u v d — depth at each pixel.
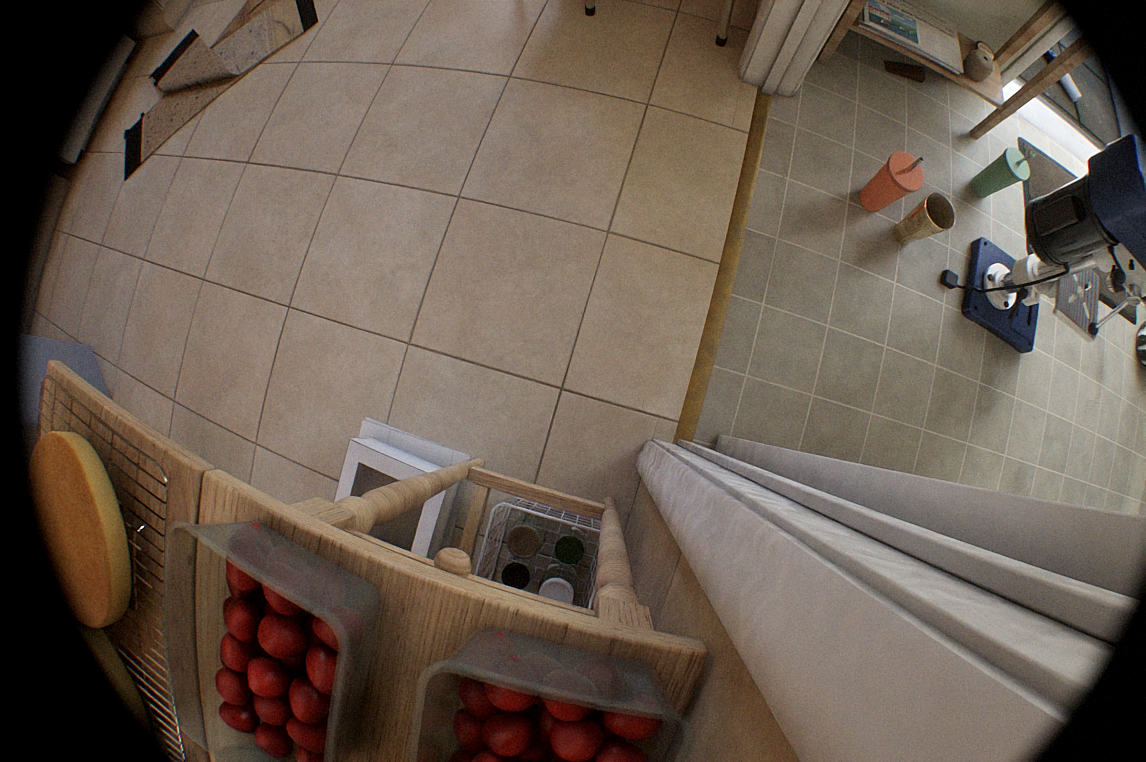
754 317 1.048
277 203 1.073
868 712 0.106
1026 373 1.038
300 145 1.084
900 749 0.085
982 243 1.023
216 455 1.026
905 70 1.082
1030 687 0.067
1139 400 1.030
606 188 1.069
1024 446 1.024
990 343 1.044
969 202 1.072
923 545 0.197
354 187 1.073
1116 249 0.570
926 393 1.035
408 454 1.008
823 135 1.081
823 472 0.496
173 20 1.099
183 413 1.034
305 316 1.051
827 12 0.758
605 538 0.661
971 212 1.070
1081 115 1.110
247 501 0.282
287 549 0.264
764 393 1.036
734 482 0.423
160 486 0.283
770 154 1.076
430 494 0.661
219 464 1.024
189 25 1.141
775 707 0.154
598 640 0.277
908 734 0.087
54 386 0.289
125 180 1.091
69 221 1.086
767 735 0.177
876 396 1.035
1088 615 0.088
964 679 0.082
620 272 1.055
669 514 0.504
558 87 1.089
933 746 0.077
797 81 1.013
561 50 1.098
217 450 1.027
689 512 0.424
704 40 1.101
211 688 0.270
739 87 1.090
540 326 1.047
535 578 1.009
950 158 1.081
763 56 0.968
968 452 1.024
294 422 1.033
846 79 1.096
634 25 1.105
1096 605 0.086
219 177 1.082
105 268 1.067
